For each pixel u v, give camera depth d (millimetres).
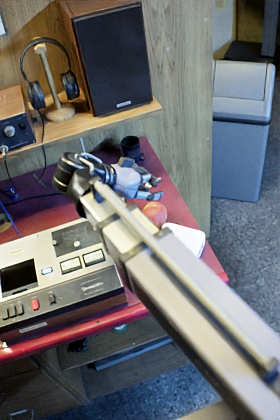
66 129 1063
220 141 1977
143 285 516
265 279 1905
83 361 1274
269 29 2806
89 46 911
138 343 1298
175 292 500
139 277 523
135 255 548
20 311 898
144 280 518
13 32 1029
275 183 2351
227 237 2117
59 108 1104
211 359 432
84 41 897
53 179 746
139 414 1534
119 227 598
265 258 1991
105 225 602
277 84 3140
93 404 1585
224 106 1827
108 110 1067
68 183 731
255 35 3347
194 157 1645
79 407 1581
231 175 2139
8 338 931
